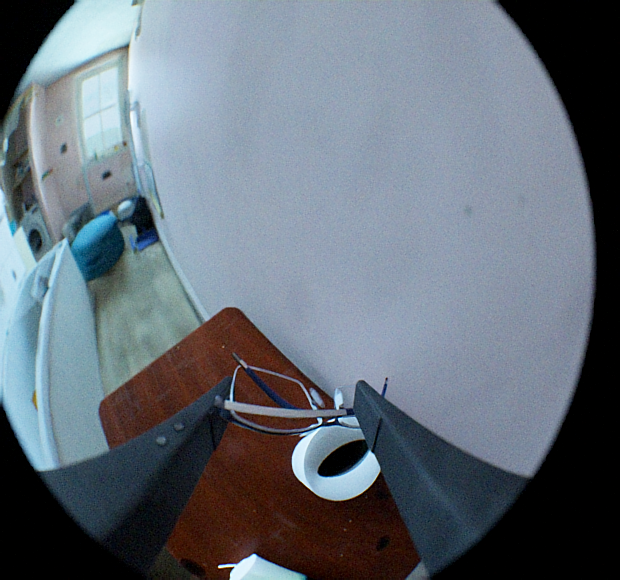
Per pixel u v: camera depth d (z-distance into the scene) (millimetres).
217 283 530
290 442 195
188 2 142
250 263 314
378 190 121
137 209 1686
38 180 746
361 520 104
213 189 318
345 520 109
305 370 323
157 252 1593
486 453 68
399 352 155
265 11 99
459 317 99
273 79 139
